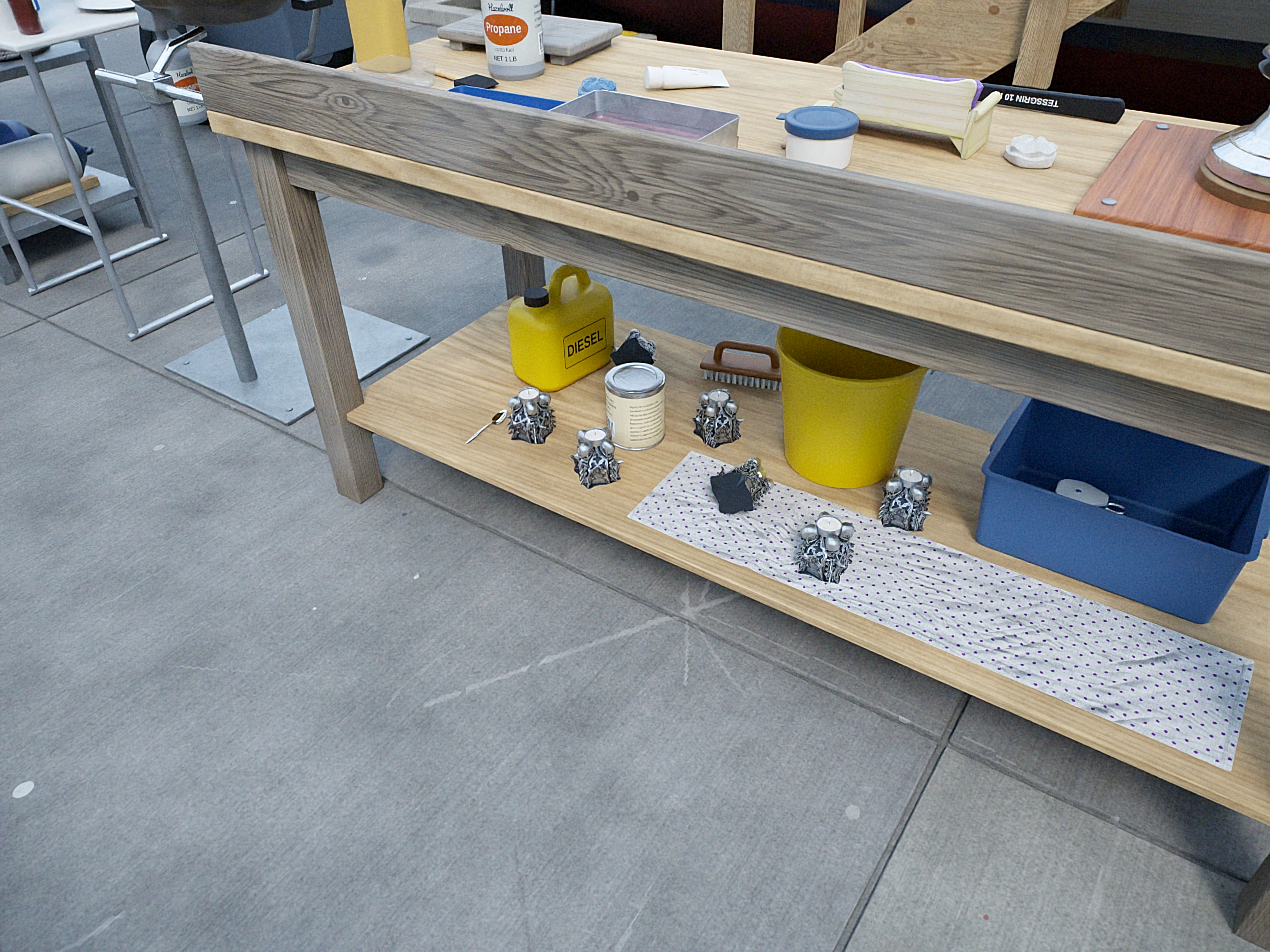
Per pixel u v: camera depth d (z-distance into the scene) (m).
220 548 1.896
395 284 2.798
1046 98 1.402
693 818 1.401
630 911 1.293
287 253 1.660
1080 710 1.272
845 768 1.462
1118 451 1.573
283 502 2.006
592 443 1.638
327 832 1.397
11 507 2.014
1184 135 1.242
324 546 1.894
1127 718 1.259
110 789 1.463
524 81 1.611
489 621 1.723
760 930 1.268
